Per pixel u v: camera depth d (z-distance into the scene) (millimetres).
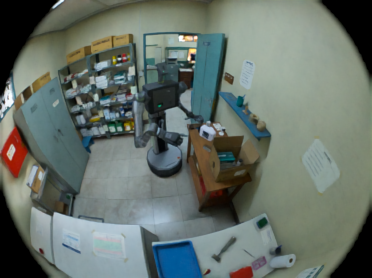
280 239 683
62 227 513
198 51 1969
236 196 1553
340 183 275
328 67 264
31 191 539
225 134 1693
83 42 1239
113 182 1859
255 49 847
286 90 672
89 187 1690
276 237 740
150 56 4014
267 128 954
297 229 538
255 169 1162
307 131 554
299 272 217
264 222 818
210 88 1827
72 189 1406
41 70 644
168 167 1891
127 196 1728
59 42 785
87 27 1036
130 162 2197
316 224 379
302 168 604
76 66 1525
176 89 1307
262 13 532
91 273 330
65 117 1337
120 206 1589
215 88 1678
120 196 1706
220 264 616
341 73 184
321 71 330
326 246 194
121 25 1340
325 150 415
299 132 624
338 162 311
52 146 1010
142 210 1607
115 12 1072
